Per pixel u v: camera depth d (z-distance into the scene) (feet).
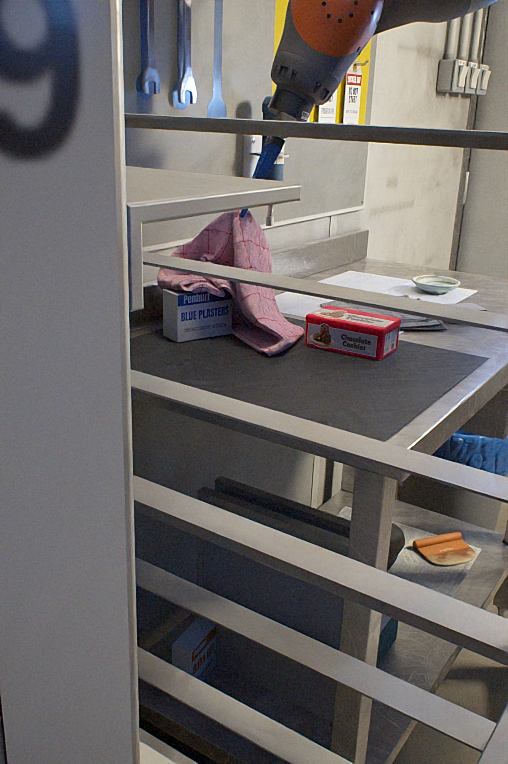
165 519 2.640
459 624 1.967
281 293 4.857
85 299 0.248
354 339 3.631
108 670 0.304
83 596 0.281
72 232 0.237
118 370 0.269
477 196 7.943
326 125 1.768
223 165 4.297
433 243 7.568
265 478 5.669
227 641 4.374
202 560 4.387
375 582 2.129
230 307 3.879
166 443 4.515
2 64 0.203
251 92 4.367
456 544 5.762
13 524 0.244
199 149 4.086
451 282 5.084
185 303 3.711
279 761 3.834
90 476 0.269
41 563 0.259
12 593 0.250
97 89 0.232
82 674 0.291
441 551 5.666
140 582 2.644
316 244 5.370
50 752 0.285
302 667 4.096
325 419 2.901
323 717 4.111
